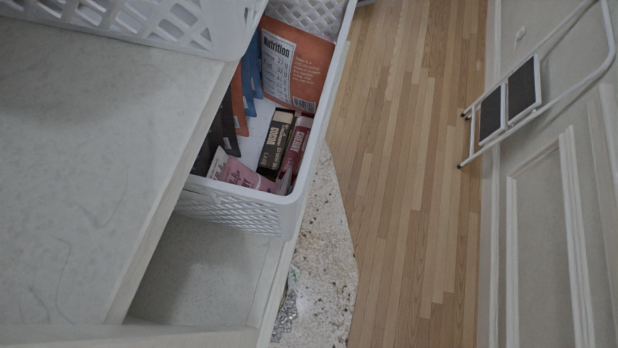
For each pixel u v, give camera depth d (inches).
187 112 7.06
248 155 21.30
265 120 22.45
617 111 45.84
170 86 7.35
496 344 61.12
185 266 18.46
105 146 6.69
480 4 109.58
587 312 42.59
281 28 17.94
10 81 7.37
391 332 67.82
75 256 5.76
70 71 7.51
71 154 6.61
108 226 5.99
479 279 72.14
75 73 7.49
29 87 7.31
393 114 90.67
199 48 7.42
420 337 67.47
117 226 6.00
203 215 17.90
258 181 18.60
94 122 6.94
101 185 6.33
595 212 45.67
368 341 67.08
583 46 56.55
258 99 23.19
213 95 7.52
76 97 7.20
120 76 7.46
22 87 7.31
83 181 6.37
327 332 35.16
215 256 18.70
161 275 18.24
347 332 35.21
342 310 36.09
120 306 5.78
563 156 53.44
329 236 39.54
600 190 45.34
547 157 59.13
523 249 60.07
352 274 37.71
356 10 107.89
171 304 17.62
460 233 76.71
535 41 73.49
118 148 6.68
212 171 16.69
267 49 18.98
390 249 75.01
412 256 74.39
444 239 76.09
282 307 33.29
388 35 103.26
